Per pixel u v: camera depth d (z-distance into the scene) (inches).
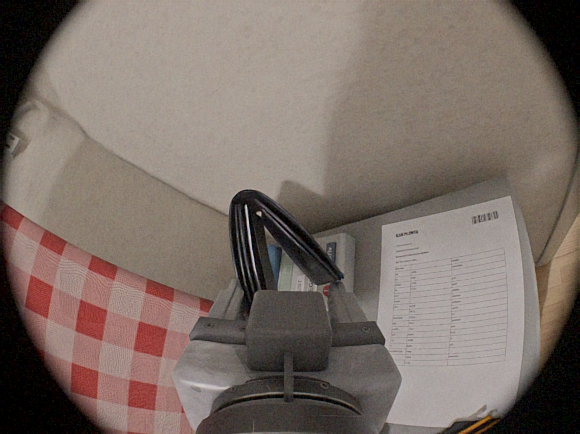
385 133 10.93
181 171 14.81
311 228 20.02
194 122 11.26
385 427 8.12
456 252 9.96
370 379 3.28
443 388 7.50
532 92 6.86
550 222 15.79
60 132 10.71
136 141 12.49
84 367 4.98
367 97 9.39
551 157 9.54
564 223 14.74
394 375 3.31
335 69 8.47
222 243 18.52
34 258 4.74
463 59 6.92
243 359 3.71
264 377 3.22
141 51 7.68
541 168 10.54
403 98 9.12
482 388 6.31
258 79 9.13
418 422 7.29
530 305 6.50
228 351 3.88
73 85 8.54
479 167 11.77
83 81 8.47
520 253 7.67
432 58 7.28
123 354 6.16
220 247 18.29
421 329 9.57
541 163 10.20
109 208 12.77
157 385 6.62
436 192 14.33
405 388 8.63
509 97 7.58
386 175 13.53
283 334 3.37
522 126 8.59
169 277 14.69
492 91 7.66
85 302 5.74
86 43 6.72
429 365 8.49
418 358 8.99
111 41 6.98
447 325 8.83
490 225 9.18
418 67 7.76
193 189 16.52
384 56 7.67
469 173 12.35
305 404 2.58
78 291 5.66
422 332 9.47
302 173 14.14
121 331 6.36
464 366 7.40
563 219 14.17
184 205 16.97
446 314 9.09
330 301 7.85
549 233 17.71
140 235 13.98
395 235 12.60
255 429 2.03
